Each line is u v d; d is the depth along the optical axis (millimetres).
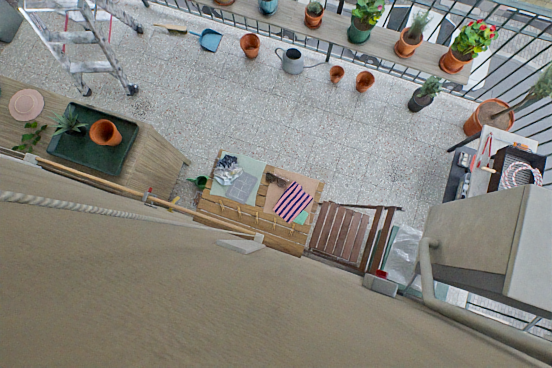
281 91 2752
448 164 2642
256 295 317
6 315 118
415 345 342
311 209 1843
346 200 2596
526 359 595
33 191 538
